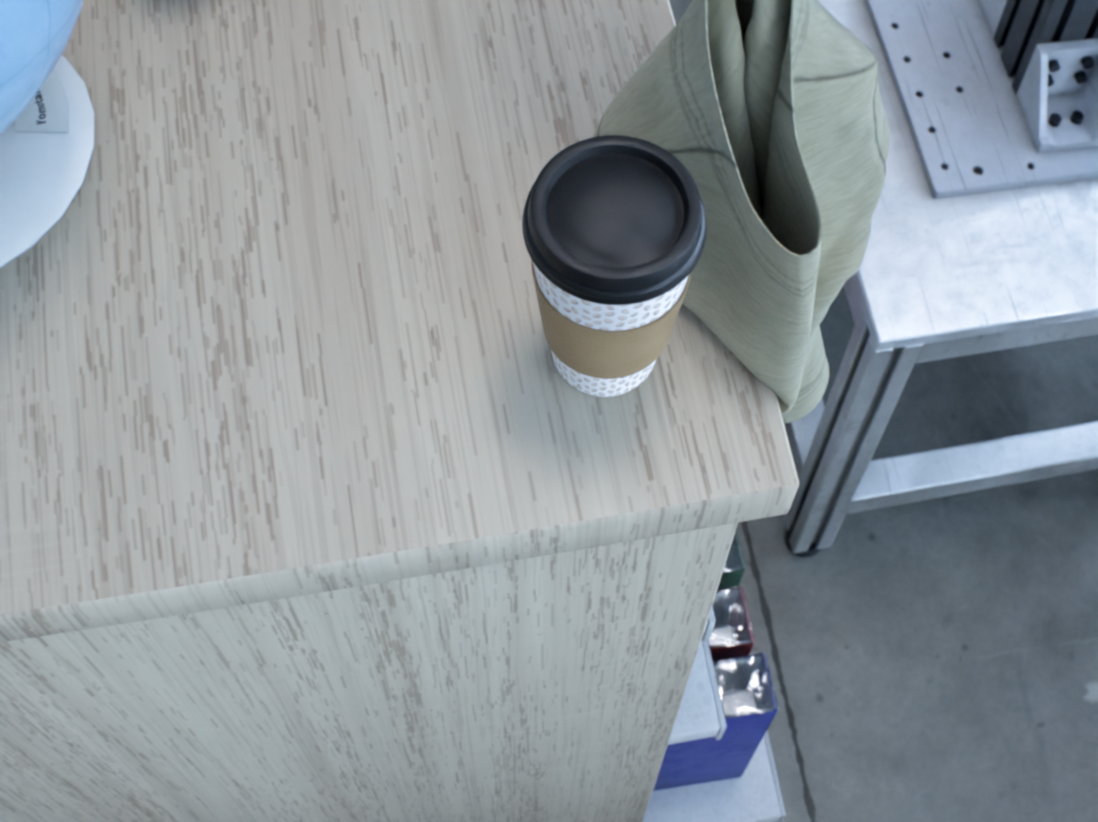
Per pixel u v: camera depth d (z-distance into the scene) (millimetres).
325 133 707
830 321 1745
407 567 643
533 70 721
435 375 659
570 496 638
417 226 688
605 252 559
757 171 651
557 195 570
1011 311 1215
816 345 786
